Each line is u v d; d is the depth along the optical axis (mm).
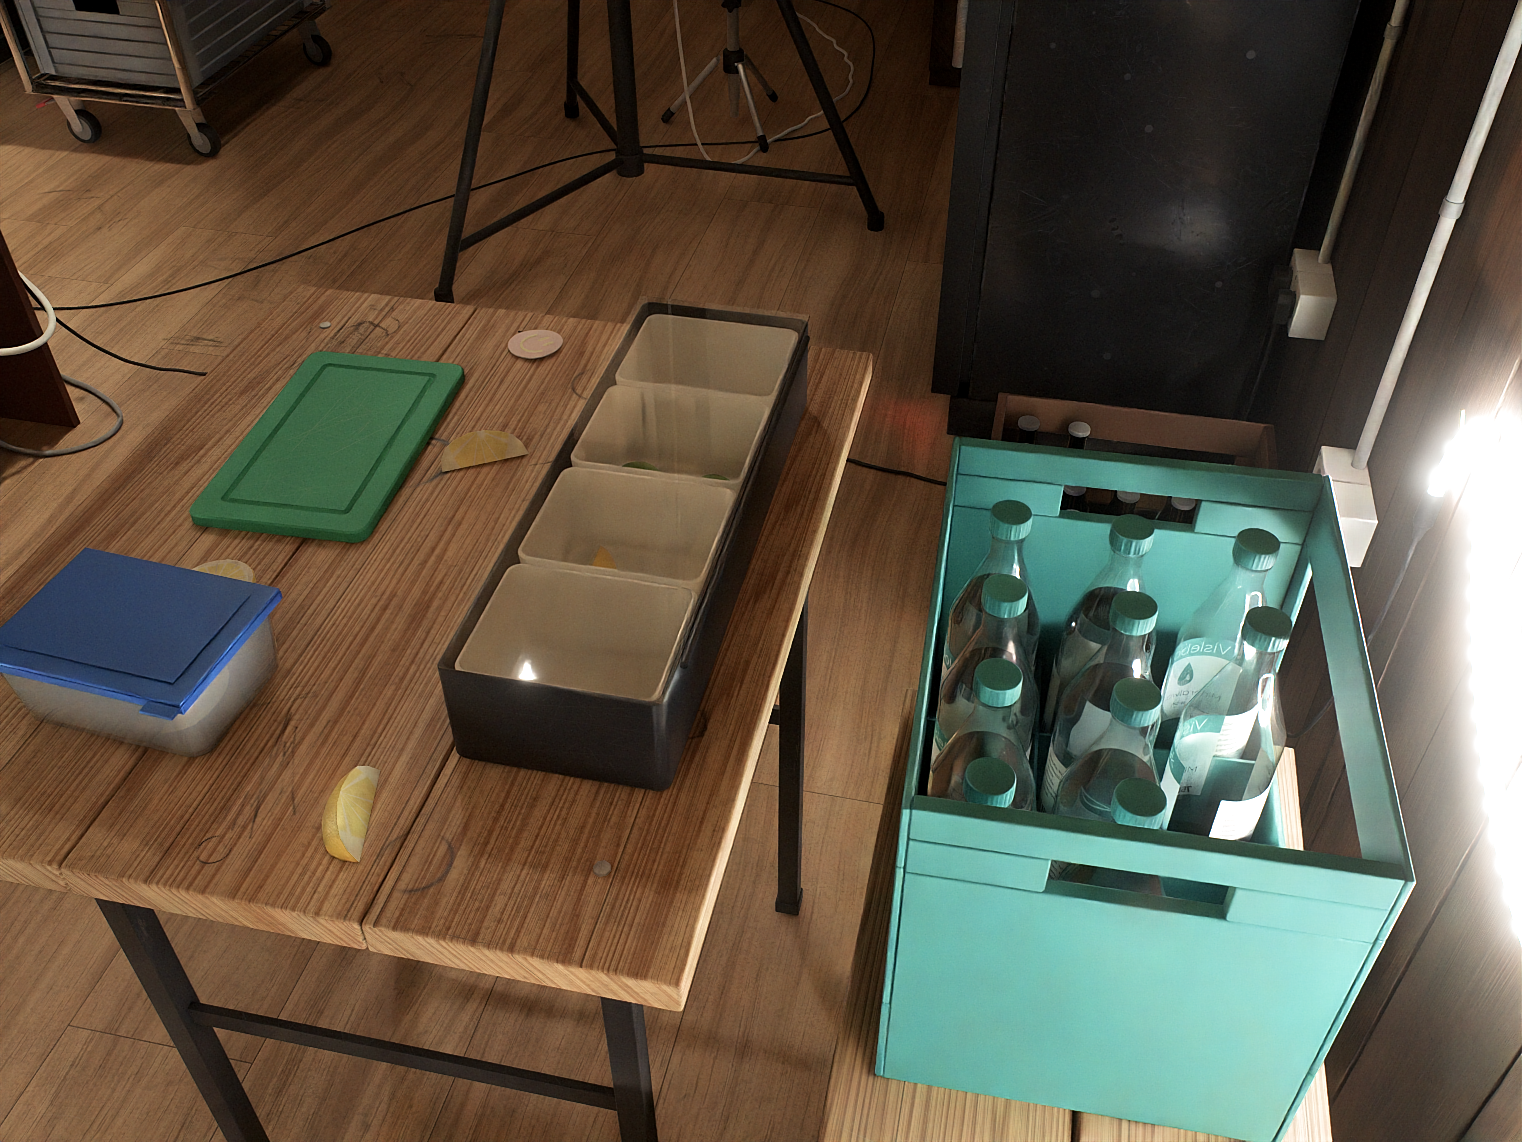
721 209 3133
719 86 3672
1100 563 1170
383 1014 1592
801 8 4122
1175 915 852
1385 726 1385
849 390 1247
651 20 4043
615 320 2763
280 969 1637
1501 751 1074
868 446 2439
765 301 2822
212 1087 1278
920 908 895
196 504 1099
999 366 2300
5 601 1030
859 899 1712
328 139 3407
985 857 848
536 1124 1492
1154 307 2171
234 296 2828
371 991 1614
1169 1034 937
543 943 806
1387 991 1260
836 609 2116
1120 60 1937
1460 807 1143
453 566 1061
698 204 3151
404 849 857
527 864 849
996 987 938
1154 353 2223
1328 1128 1025
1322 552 1061
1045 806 1151
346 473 1131
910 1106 1036
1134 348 2225
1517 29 1254
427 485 1138
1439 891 1164
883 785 1851
